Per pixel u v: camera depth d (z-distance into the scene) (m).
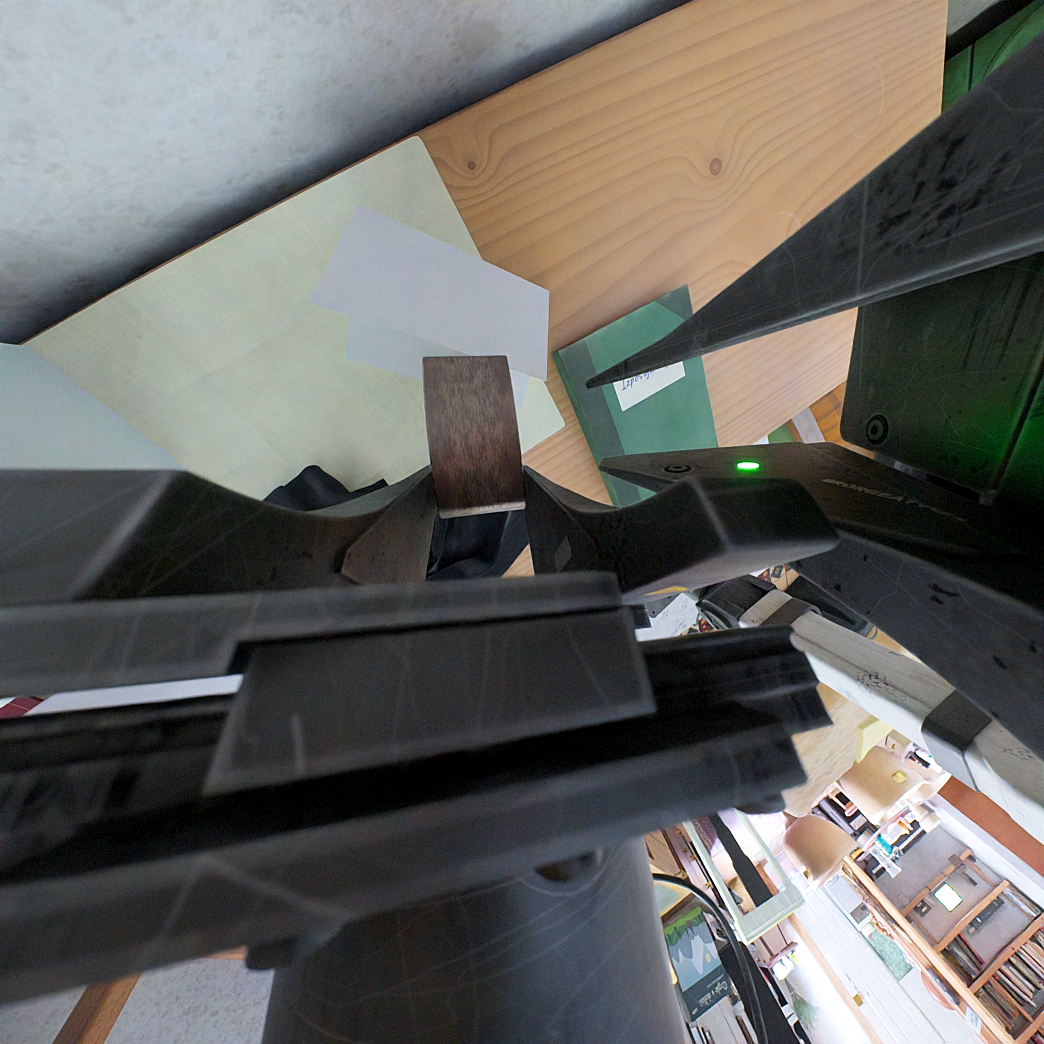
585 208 0.224
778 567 1.864
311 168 0.180
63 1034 0.280
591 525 0.063
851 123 0.265
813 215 0.284
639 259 0.248
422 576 0.110
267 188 0.176
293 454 0.217
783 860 5.026
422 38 0.150
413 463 0.246
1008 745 0.156
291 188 0.184
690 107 0.222
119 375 0.176
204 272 0.173
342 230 0.185
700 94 0.221
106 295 0.165
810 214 0.283
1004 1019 2.866
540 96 0.193
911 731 0.198
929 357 0.057
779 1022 2.161
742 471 0.078
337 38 0.132
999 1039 2.851
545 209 0.216
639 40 0.199
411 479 0.099
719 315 0.054
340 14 0.125
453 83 0.180
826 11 0.227
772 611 0.302
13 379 0.145
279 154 0.162
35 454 0.134
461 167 0.194
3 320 0.156
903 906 3.689
